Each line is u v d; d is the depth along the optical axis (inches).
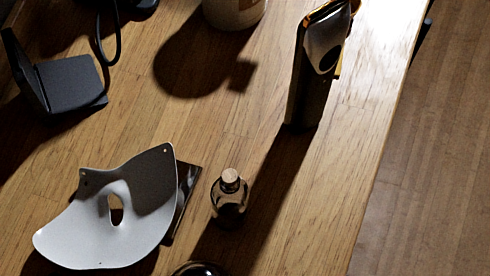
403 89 57.70
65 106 23.38
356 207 20.45
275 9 23.83
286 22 23.52
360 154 21.06
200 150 22.37
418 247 52.37
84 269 19.94
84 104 23.55
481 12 58.80
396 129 56.46
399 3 22.81
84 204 22.36
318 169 21.18
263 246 20.63
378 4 22.98
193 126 22.77
